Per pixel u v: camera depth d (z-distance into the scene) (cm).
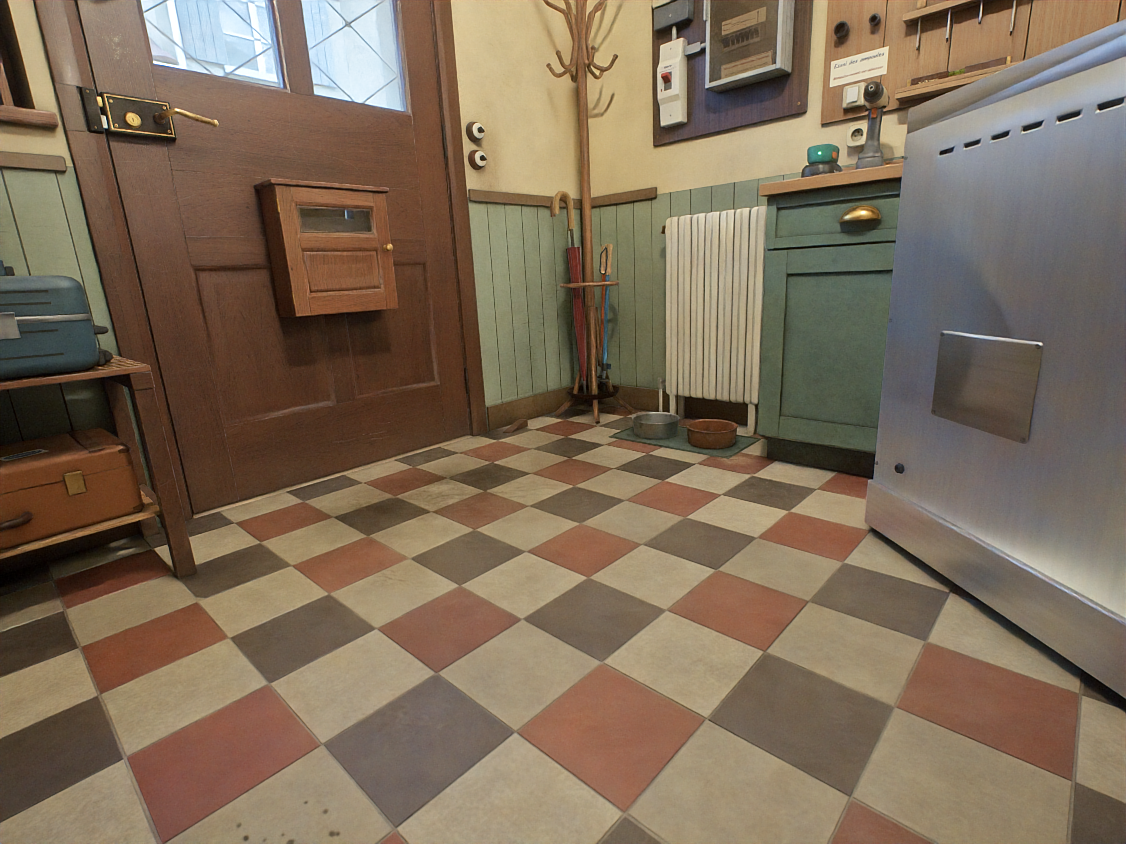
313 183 168.6
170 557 144.3
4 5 131.9
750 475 181.0
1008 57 155.6
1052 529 91.0
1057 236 86.8
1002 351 97.8
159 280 155.3
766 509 155.2
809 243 166.1
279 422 183.7
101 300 146.9
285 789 75.8
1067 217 85.0
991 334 99.9
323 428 194.6
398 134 199.8
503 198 235.7
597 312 254.8
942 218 109.1
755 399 219.4
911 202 116.9
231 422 173.8
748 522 147.8
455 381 232.3
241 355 173.5
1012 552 98.8
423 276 216.1
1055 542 90.7
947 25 163.8
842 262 161.2
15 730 88.6
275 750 82.3
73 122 137.3
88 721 89.7
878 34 177.4
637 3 230.9
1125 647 80.1
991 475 102.0
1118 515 80.8
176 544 131.6
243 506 176.0
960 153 103.7
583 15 221.7
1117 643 81.2
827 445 177.0
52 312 109.8
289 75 171.8
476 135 218.9
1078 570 87.2
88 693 96.1
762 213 202.5
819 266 165.5
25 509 115.8
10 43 137.2
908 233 118.4
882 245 153.5
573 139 262.0
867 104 163.2
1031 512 94.6
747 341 216.6
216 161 161.2
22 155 132.0
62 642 110.7
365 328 201.6
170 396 160.9
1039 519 93.2
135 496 129.5
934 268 112.0
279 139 172.3
